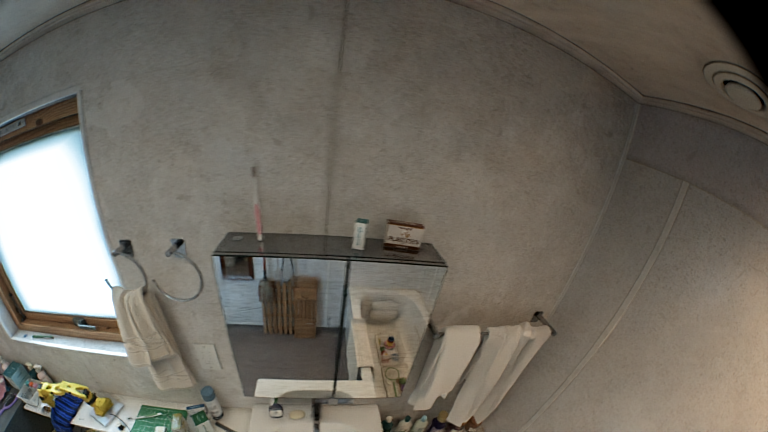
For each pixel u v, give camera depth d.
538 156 0.637
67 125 0.524
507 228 0.773
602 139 0.593
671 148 0.433
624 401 0.632
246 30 0.421
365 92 0.536
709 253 0.369
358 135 0.596
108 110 0.459
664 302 0.524
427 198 0.704
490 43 0.461
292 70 0.492
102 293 0.924
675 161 0.431
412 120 0.580
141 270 0.678
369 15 0.425
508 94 0.538
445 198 0.707
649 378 0.553
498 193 0.704
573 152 0.626
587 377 0.807
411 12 0.423
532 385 1.103
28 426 0.865
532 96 0.536
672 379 0.472
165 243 0.703
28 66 0.293
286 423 1.133
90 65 0.374
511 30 0.434
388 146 0.616
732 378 0.279
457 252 0.813
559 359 0.959
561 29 0.365
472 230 0.771
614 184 0.679
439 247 0.798
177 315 0.860
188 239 0.706
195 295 0.751
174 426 0.951
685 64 0.187
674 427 0.431
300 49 0.464
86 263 0.834
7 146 0.472
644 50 0.252
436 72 0.511
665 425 0.463
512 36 0.444
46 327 0.921
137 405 1.101
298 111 0.550
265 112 0.542
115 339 1.003
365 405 1.258
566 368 0.916
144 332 0.758
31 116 0.429
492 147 0.624
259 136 0.574
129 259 0.715
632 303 0.642
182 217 0.666
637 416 0.571
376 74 0.511
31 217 0.669
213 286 0.807
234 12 0.390
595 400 0.754
